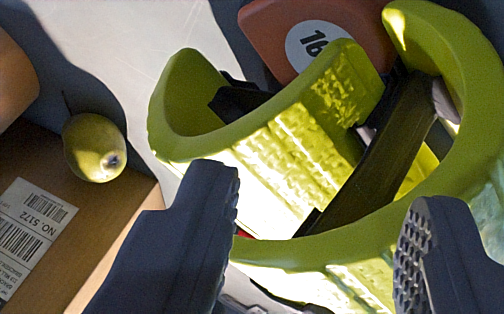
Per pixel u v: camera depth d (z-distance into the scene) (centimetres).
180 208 8.5
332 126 19.7
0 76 41.6
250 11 22.6
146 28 32.7
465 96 13.5
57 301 42.0
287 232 24.1
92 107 45.2
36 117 53.7
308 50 22.6
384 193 20.6
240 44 29.6
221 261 7.7
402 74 21.6
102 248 45.3
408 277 9.7
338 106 19.4
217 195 9.1
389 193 20.9
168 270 7.1
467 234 8.6
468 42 14.5
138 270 7.0
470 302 7.1
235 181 10.0
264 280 16.0
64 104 47.6
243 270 16.0
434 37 16.4
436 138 27.7
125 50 35.8
